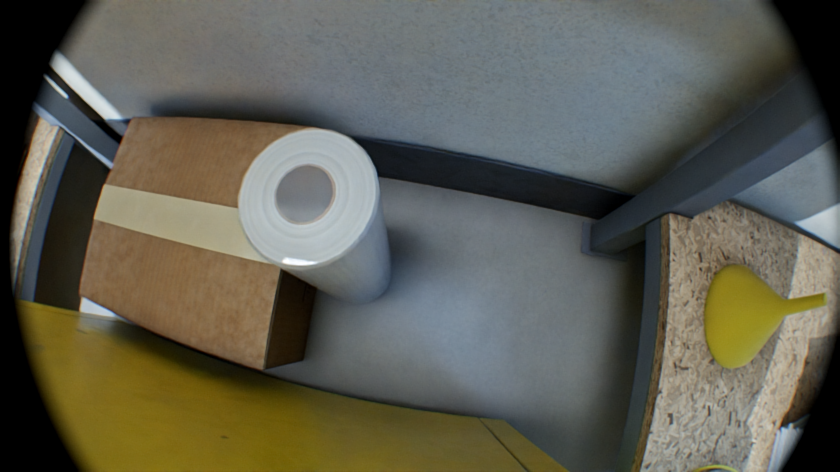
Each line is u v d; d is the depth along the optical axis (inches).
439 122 15.16
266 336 13.06
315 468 7.28
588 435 18.33
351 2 9.15
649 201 14.72
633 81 10.03
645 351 13.18
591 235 20.70
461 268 20.21
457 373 18.90
